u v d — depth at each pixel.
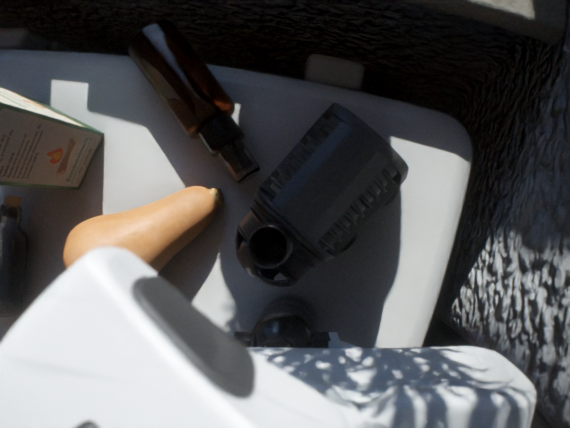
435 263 0.278
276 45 0.453
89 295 0.084
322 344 0.228
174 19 0.442
